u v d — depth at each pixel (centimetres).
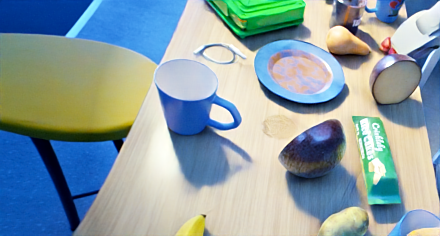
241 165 63.0
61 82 90.6
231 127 62.5
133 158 57.1
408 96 86.6
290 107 74.4
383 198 65.8
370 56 93.7
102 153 153.9
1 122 83.1
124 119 89.9
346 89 83.4
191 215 55.2
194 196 57.1
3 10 179.6
